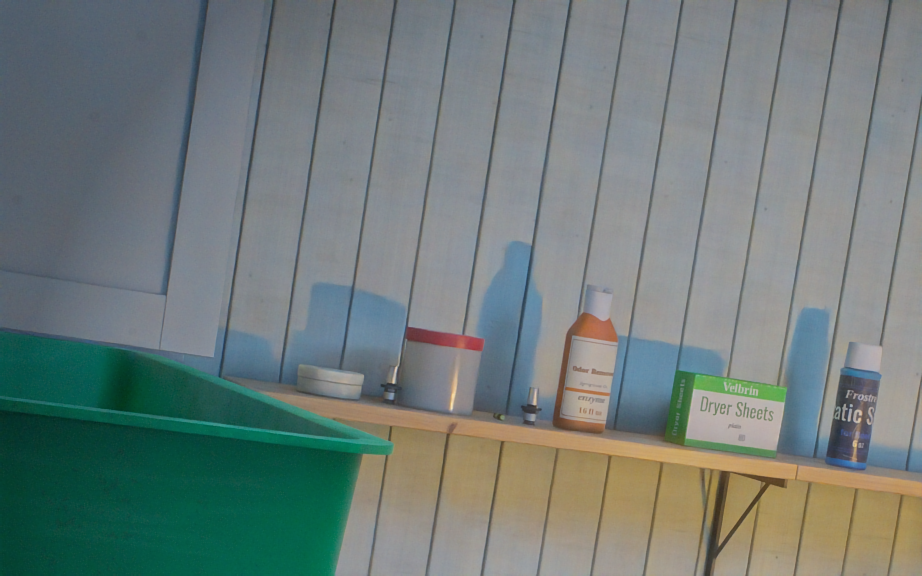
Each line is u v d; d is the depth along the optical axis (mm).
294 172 2951
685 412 3056
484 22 3030
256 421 1006
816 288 3303
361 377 2845
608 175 3138
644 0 3123
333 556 854
